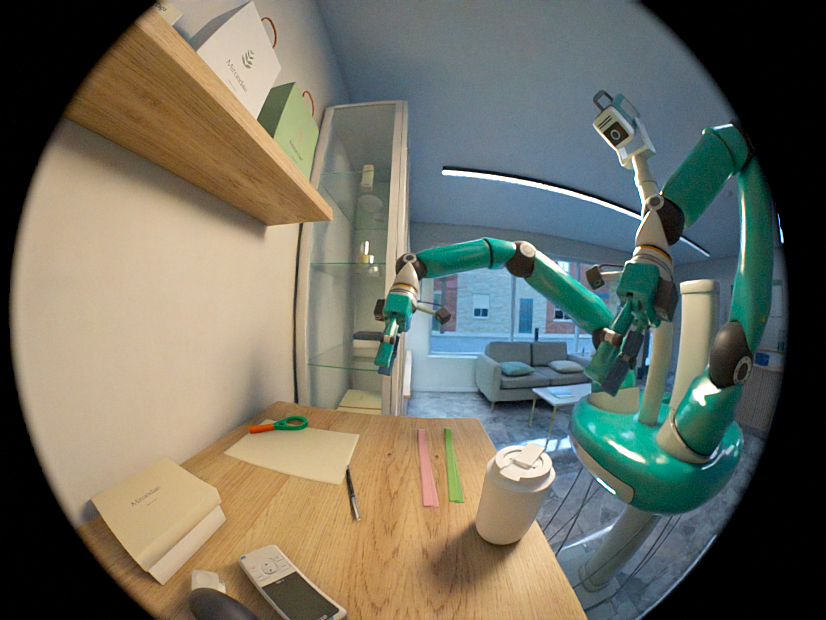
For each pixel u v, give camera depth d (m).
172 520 0.100
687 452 0.118
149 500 0.102
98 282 0.134
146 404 0.215
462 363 3.358
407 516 0.261
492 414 2.504
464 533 0.220
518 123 1.156
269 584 0.097
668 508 0.093
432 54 0.725
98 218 0.114
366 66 0.821
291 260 0.750
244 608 0.051
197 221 0.331
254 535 0.174
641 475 0.171
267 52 0.212
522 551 0.167
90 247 0.110
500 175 1.831
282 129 0.349
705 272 1.889
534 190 2.026
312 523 0.227
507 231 3.301
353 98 1.077
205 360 0.379
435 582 0.143
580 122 0.932
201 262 0.361
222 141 0.210
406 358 2.706
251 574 0.100
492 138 1.384
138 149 0.138
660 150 0.718
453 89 0.972
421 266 0.525
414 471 0.376
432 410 2.681
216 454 0.318
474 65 0.760
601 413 0.380
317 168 0.771
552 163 1.500
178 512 0.116
